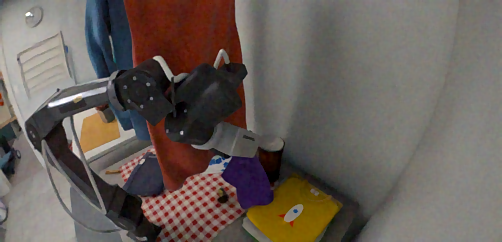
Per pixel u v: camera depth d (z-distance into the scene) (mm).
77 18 1392
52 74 1398
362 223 570
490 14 60
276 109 670
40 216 1010
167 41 294
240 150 307
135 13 234
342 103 484
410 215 205
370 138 458
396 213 281
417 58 296
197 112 225
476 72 114
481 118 94
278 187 532
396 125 390
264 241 428
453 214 93
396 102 372
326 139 567
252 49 633
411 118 355
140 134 503
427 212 153
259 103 719
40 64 1214
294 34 499
